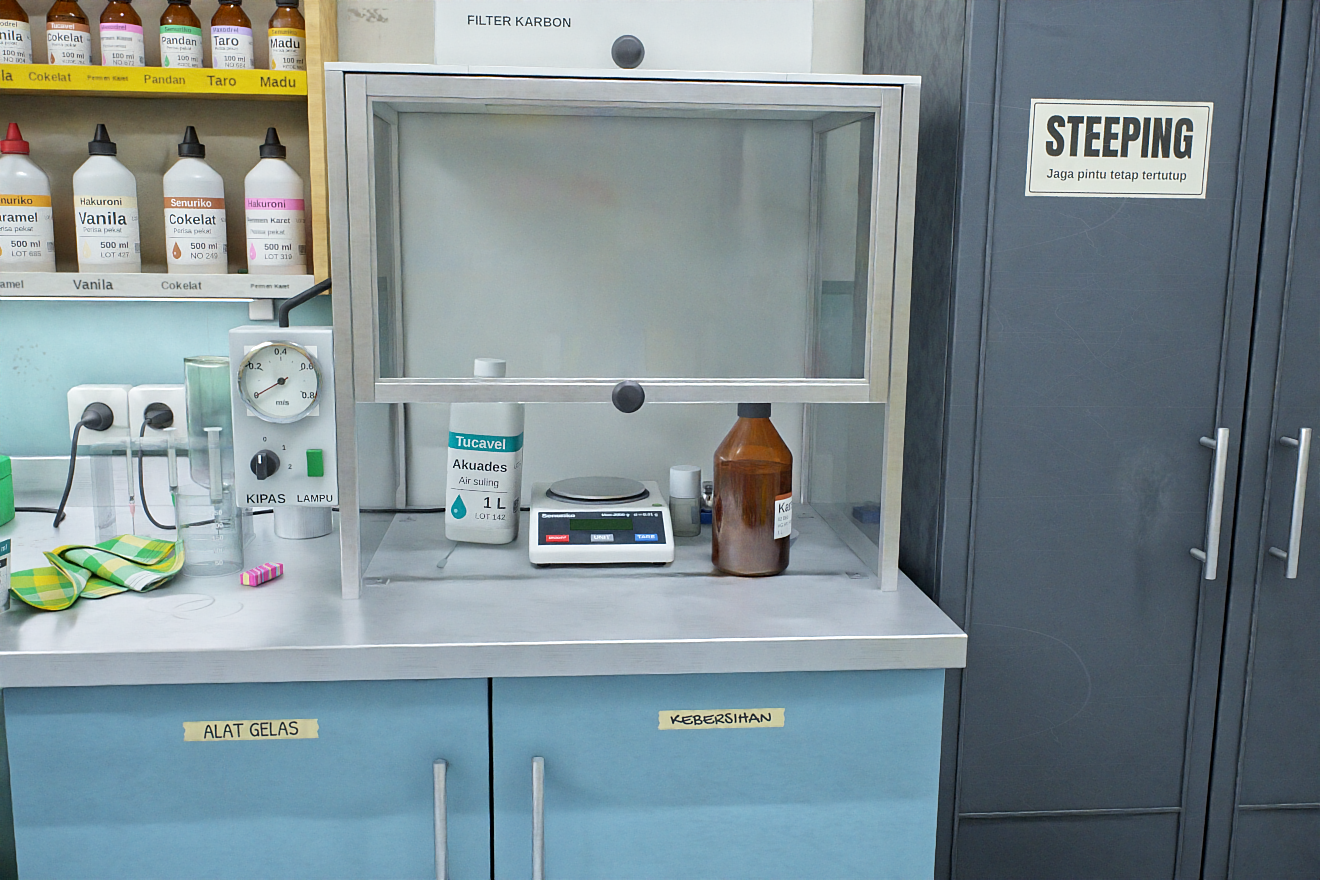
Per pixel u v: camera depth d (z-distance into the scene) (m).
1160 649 1.420
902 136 1.273
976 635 1.397
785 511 1.404
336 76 1.214
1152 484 1.385
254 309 1.691
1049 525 1.382
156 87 1.510
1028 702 1.417
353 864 1.235
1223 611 1.419
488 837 1.243
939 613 1.283
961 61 1.307
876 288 1.298
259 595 1.316
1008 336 1.340
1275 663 1.436
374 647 1.165
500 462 1.512
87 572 1.341
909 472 1.500
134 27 1.542
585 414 1.742
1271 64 1.315
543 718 1.226
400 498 1.727
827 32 1.708
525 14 1.264
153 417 1.646
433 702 1.213
